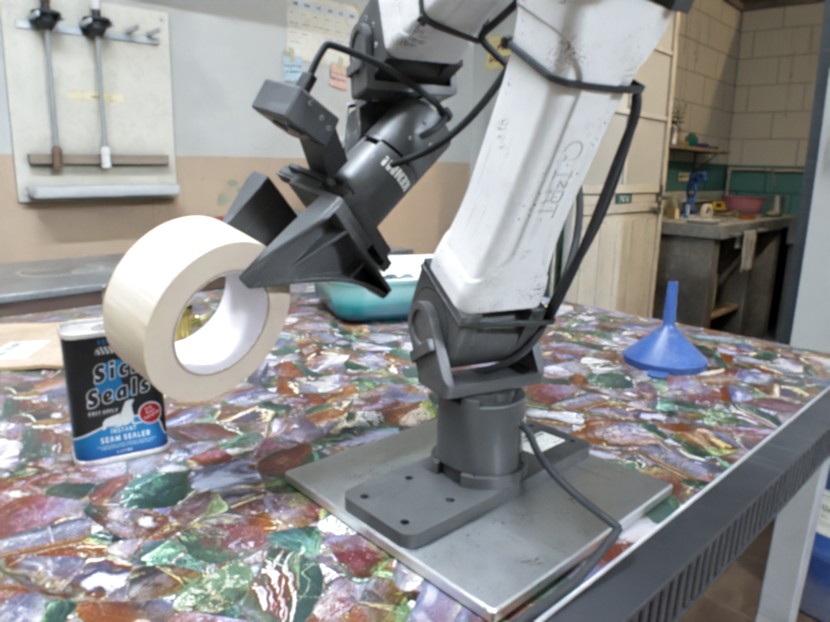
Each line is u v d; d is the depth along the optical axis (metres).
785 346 0.852
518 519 0.402
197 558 0.369
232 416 0.583
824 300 1.812
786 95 4.463
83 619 0.314
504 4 2.450
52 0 1.487
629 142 0.342
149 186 1.671
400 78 0.462
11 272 1.396
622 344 0.850
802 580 0.859
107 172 1.657
